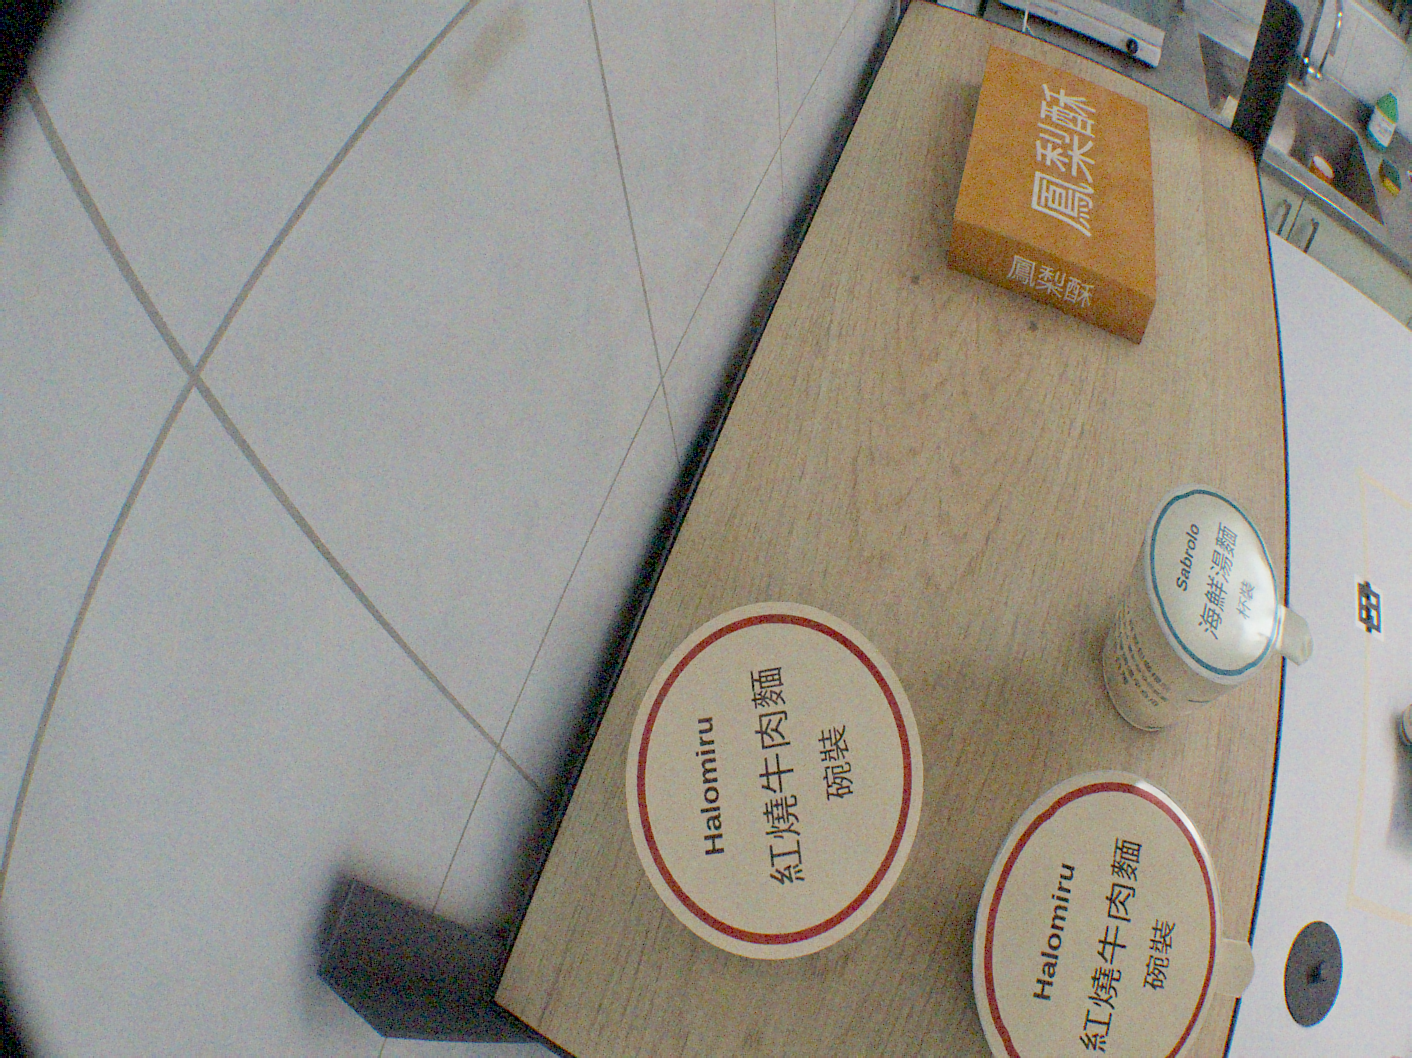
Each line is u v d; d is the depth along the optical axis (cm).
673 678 37.1
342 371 21.1
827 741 35.3
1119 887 30.9
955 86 66.6
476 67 22.3
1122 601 39.4
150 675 15.8
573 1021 38.3
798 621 37.7
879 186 60.9
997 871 32.2
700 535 49.3
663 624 47.2
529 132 26.4
